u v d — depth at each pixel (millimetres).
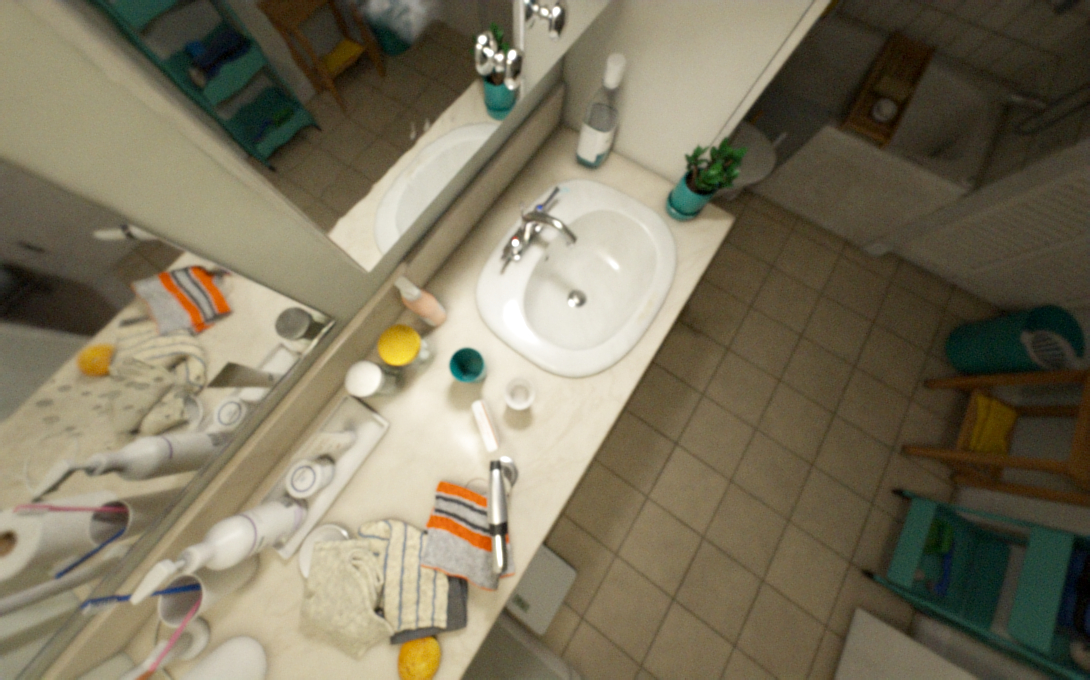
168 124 229
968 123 1346
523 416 589
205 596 436
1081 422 969
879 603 1222
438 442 578
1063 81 1156
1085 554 839
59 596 366
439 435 581
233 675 448
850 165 1363
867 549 1270
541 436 579
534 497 553
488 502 414
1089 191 1071
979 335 1371
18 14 162
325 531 535
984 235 1324
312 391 534
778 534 1287
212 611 514
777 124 1386
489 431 520
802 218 1669
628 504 1322
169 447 377
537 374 609
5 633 337
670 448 1378
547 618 1200
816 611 1218
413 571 492
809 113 1299
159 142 230
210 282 310
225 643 492
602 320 769
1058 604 824
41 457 275
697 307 1546
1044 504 1118
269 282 370
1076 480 965
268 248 345
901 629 1200
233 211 296
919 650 1011
